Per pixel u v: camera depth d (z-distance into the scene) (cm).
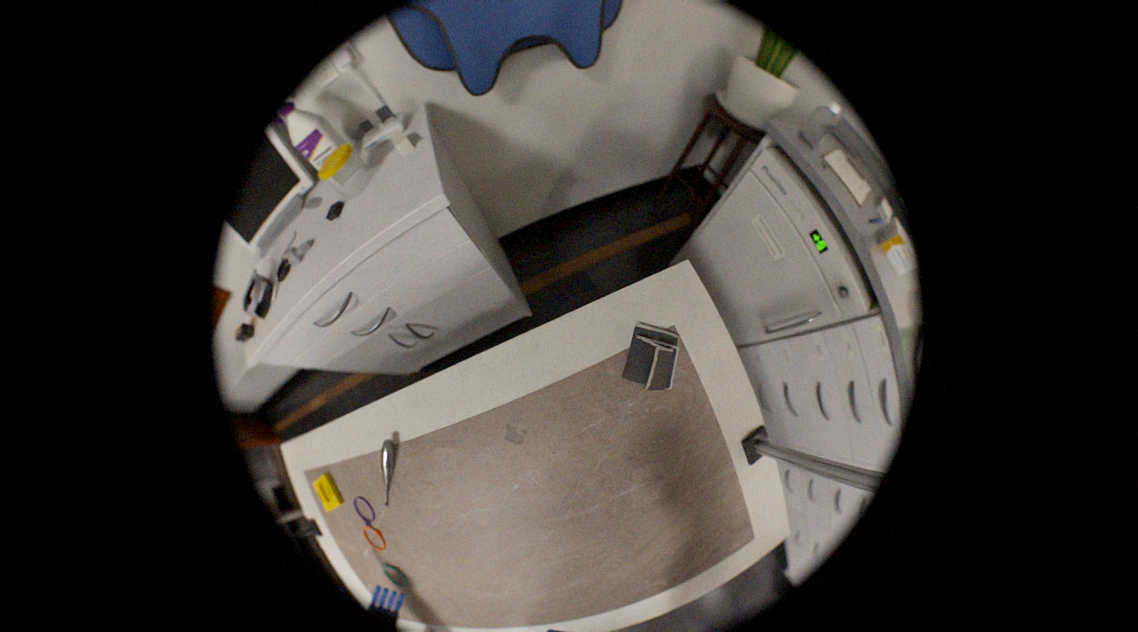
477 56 30.3
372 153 35.1
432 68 30.6
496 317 91.0
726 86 62.6
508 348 41.3
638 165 104.8
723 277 80.1
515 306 89.8
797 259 45.5
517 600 28.5
